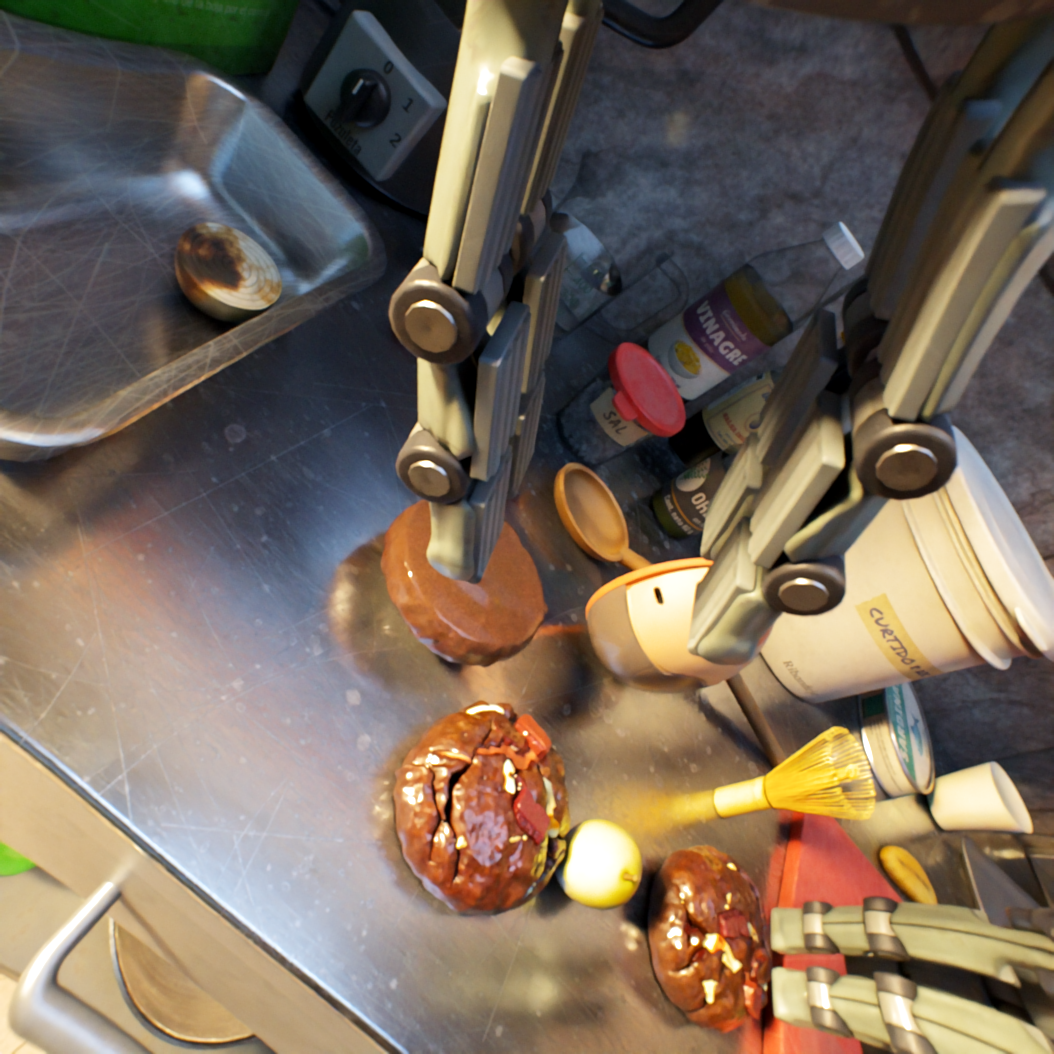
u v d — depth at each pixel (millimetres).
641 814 432
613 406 518
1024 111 75
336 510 378
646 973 378
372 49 446
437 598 340
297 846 286
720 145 597
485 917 329
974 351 89
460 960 310
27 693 244
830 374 125
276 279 378
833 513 112
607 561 505
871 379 108
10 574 257
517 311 120
